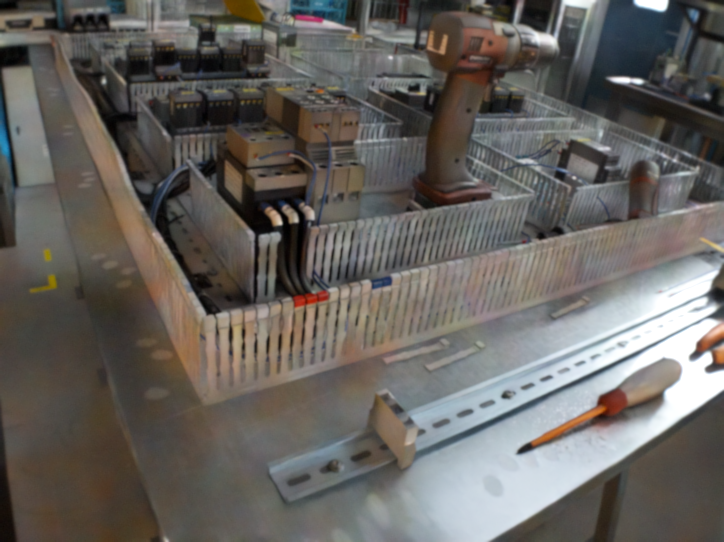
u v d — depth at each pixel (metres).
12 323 1.770
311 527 0.337
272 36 1.417
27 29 2.254
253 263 0.509
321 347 0.450
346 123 0.532
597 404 0.457
